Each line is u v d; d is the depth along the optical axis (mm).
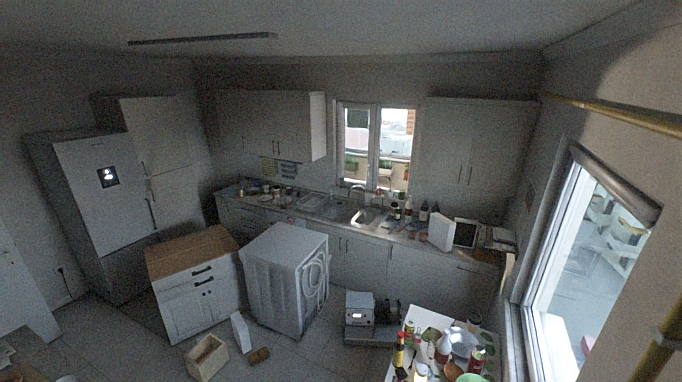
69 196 2494
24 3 835
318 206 3268
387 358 2500
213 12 929
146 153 3000
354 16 968
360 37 1495
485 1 758
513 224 2202
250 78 3537
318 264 2605
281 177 3875
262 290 2616
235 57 3363
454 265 2517
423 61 2576
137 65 3283
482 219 2836
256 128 3338
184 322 2597
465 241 2569
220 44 1920
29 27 1280
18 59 2448
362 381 2310
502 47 1919
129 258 2970
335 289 3301
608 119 930
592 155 1119
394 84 2772
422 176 2622
